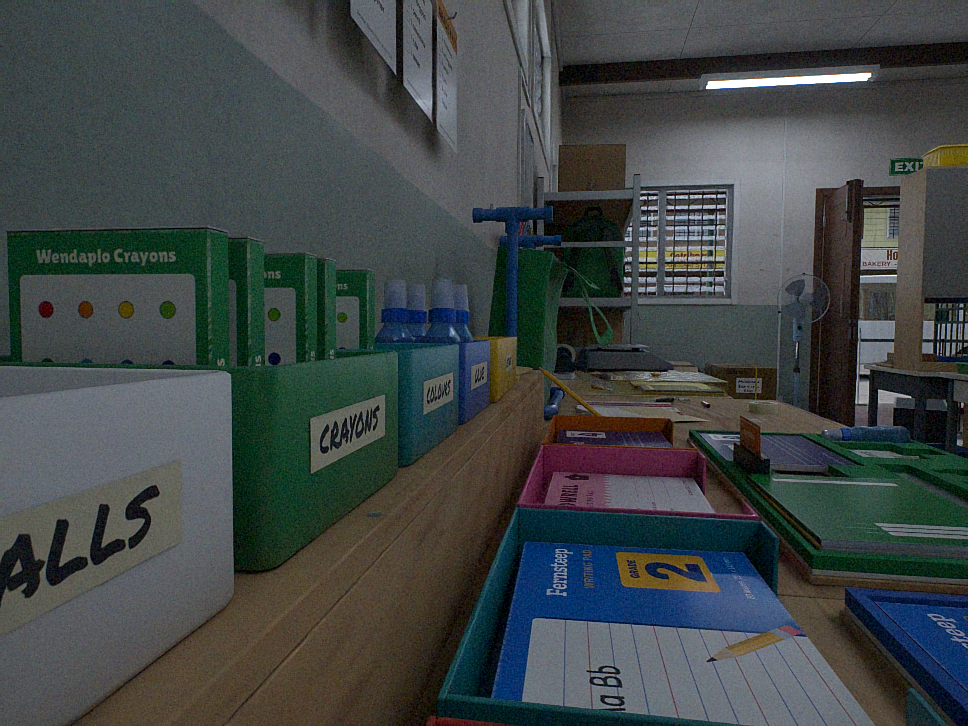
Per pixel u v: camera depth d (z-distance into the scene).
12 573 0.098
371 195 0.780
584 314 3.382
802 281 5.029
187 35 0.422
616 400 1.504
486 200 1.638
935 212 2.914
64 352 0.202
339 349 0.321
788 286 5.030
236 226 0.484
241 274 0.215
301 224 0.592
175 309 0.195
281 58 0.549
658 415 1.191
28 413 0.101
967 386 2.728
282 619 0.156
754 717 0.237
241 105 0.488
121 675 0.122
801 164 5.382
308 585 0.174
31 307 0.203
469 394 0.474
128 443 0.123
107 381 0.165
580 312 3.385
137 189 0.377
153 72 0.390
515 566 0.426
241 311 0.216
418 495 0.280
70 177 0.329
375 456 0.266
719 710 0.241
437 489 0.315
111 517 0.118
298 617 0.164
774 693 0.253
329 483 0.219
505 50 1.947
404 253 0.922
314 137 0.617
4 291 0.293
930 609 0.348
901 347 3.122
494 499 0.511
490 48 1.663
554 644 0.291
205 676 0.128
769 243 5.454
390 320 0.485
